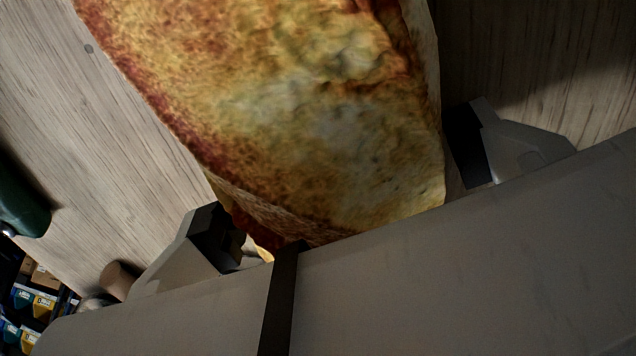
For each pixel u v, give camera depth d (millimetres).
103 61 129
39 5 109
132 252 265
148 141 162
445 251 61
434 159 99
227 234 131
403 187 102
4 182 192
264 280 76
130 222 227
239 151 88
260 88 77
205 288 83
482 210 63
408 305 57
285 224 106
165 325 79
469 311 51
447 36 102
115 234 247
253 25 65
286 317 59
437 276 58
